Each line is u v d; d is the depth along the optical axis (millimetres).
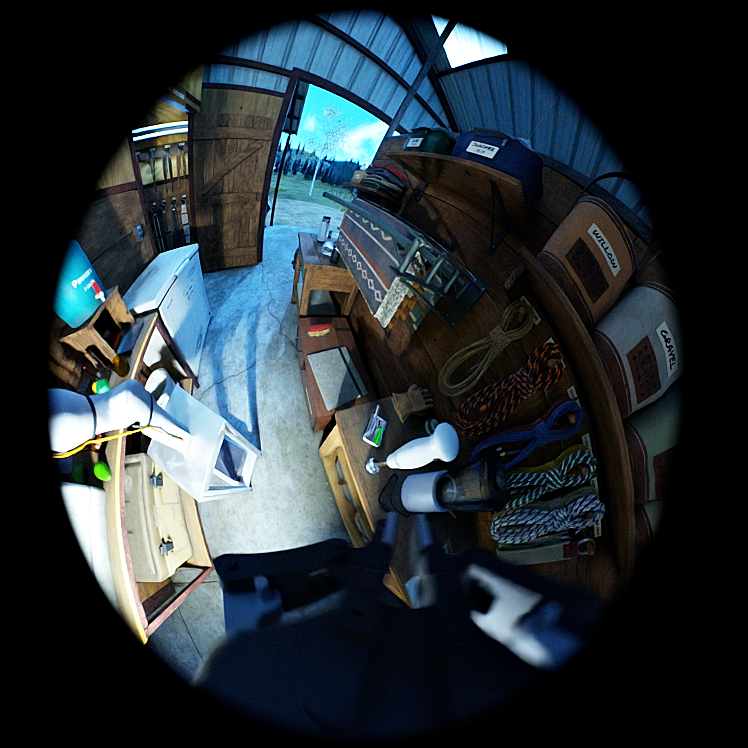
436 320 763
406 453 346
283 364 1432
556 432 215
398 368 1068
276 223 3172
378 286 559
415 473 617
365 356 1413
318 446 1237
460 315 632
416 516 82
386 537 61
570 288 117
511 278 264
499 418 417
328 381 1067
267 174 931
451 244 578
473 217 428
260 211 1338
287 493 946
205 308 1011
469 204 414
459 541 504
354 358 1279
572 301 123
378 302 574
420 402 763
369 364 1373
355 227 631
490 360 431
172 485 346
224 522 583
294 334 1651
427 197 583
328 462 1115
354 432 599
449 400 753
